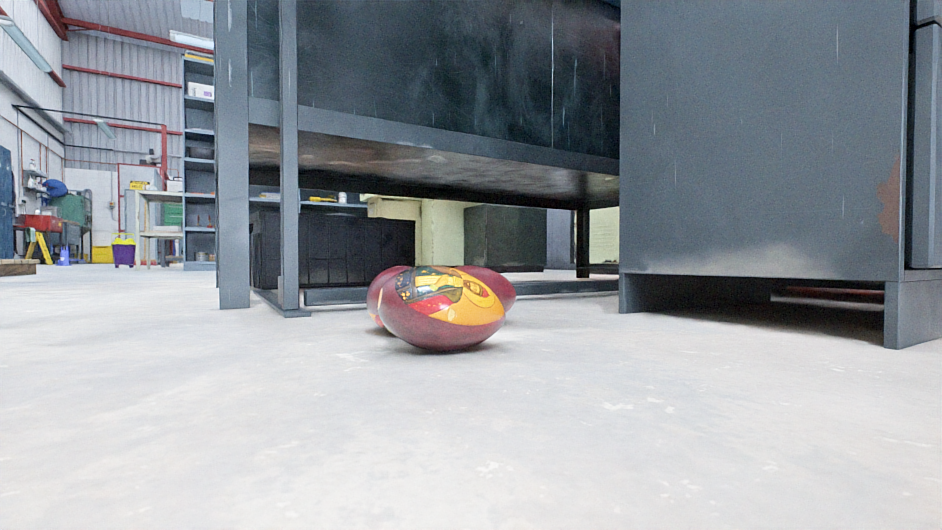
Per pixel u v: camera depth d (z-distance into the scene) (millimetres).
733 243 589
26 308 824
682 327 599
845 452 209
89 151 11268
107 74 11294
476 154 1083
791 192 529
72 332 552
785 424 245
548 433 231
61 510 160
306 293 750
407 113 994
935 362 394
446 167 1458
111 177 11444
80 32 11144
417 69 1004
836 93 491
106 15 10738
